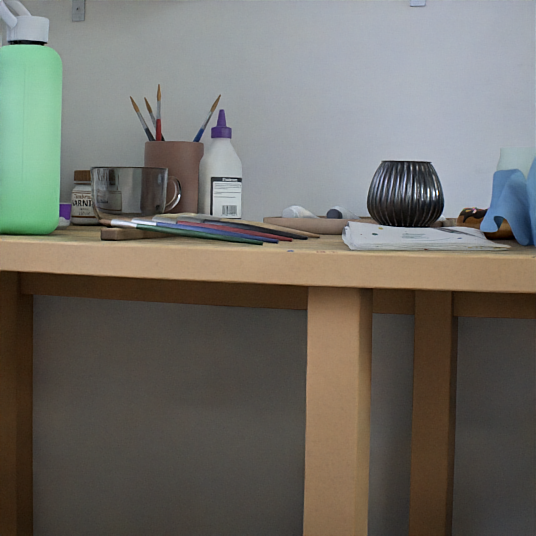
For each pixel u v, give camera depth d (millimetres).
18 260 1242
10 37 1399
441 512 1591
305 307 1694
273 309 1775
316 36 1777
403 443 1688
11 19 1392
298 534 1736
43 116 1378
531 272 1047
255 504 1765
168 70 1864
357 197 1738
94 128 1905
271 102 1797
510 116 1663
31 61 1374
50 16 1949
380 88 1736
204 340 1813
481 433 1647
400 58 1727
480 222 1393
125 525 1843
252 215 1797
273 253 1138
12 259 1245
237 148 1813
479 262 1065
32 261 1236
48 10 1952
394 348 1703
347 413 1131
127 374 1857
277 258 1137
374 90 1739
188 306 1826
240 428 1782
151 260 1185
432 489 1598
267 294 1717
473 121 1682
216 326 1807
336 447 1133
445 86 1700
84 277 1828
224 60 1830
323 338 1145
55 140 1393
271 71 1800
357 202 1738
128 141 1881
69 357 1897
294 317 1762
